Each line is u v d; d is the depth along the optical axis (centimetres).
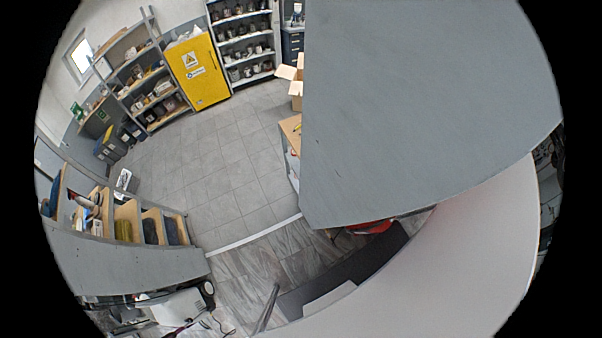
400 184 14.4
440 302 12.4
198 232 120.1
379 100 12.8
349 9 9.6
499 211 15.4
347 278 87.3
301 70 174.3
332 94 19.6
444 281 17.0
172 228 99.8
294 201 141.1
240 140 175.3
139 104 133.9
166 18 93.5
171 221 105.8
